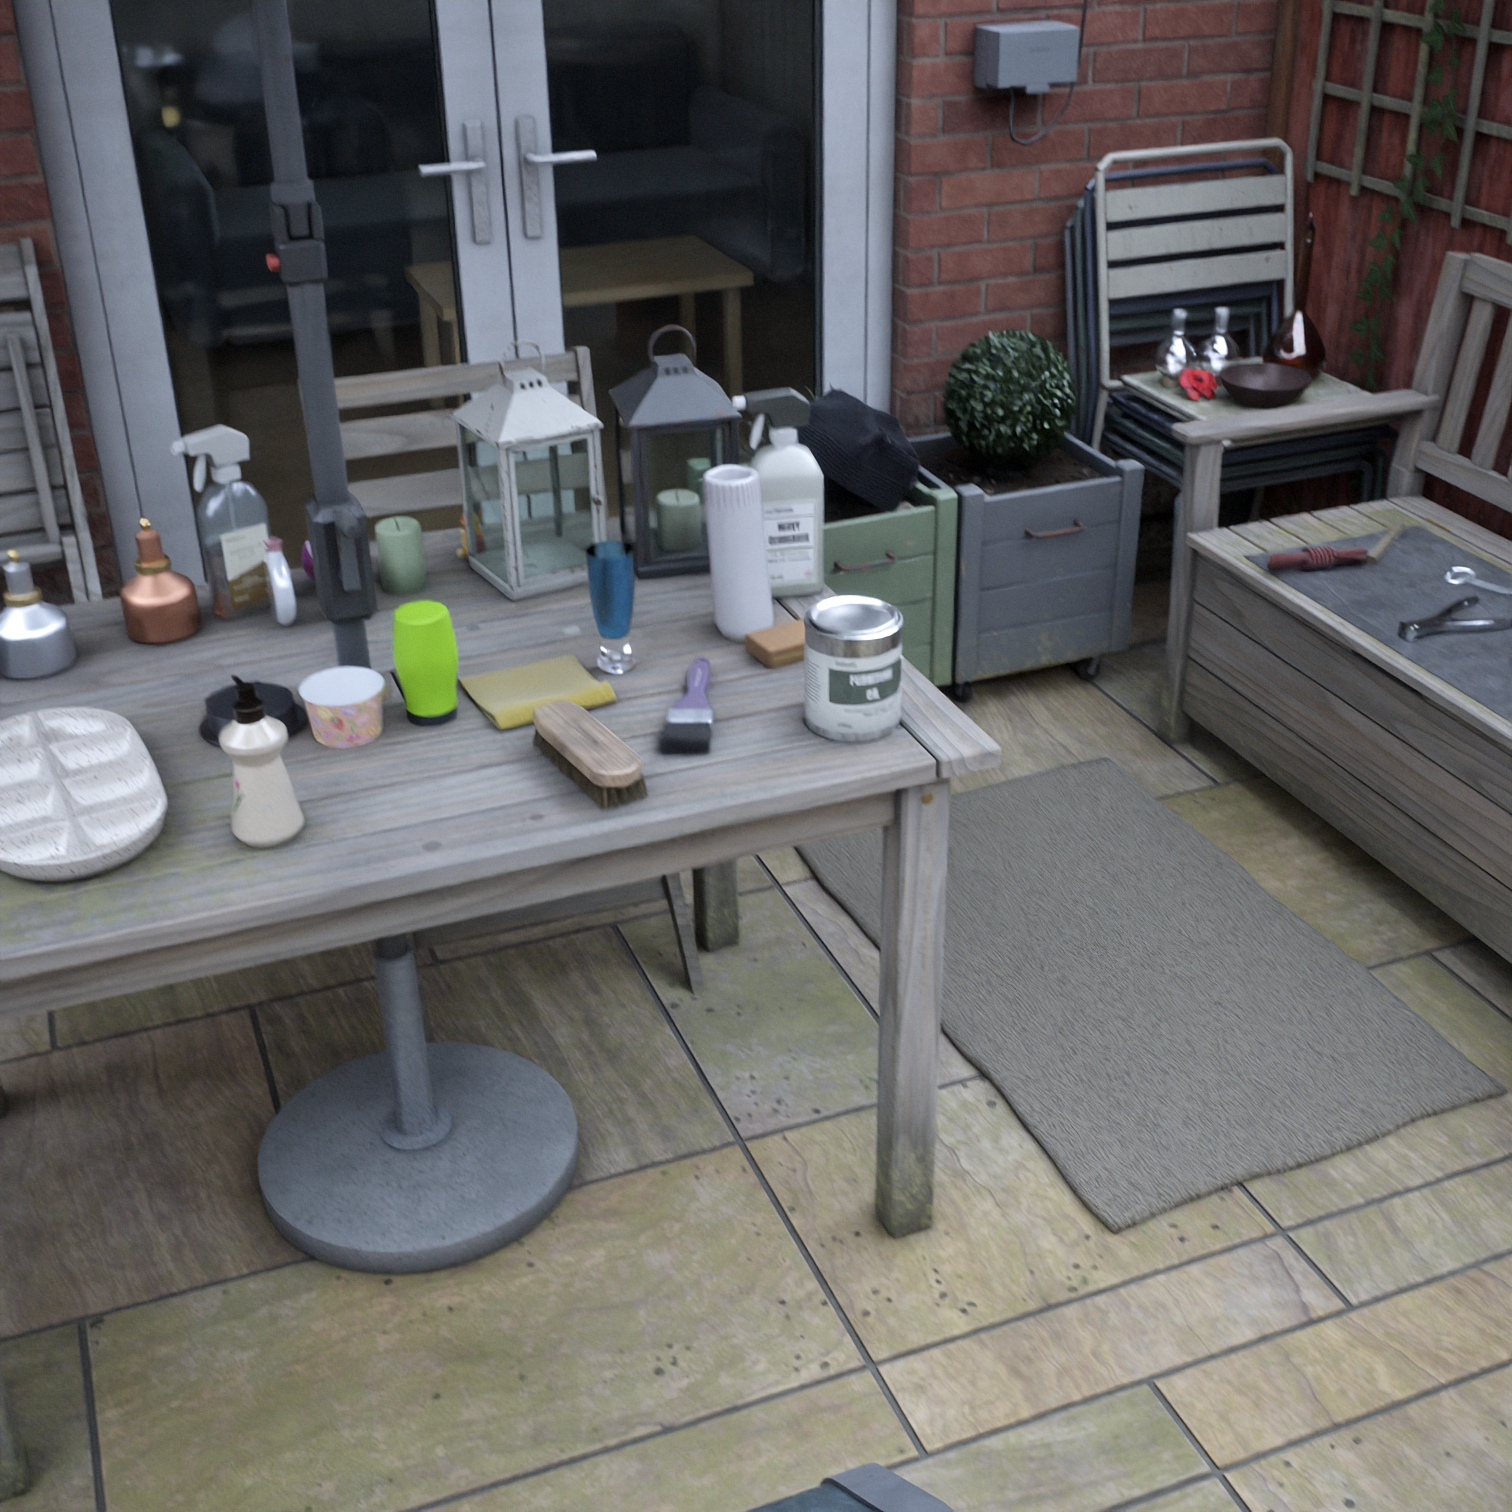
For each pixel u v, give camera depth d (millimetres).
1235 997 2907
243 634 2399
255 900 1845
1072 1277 2393
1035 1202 2517
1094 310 3809
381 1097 2633
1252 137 3949
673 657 2320
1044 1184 2548
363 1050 2828
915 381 3908
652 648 2345
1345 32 3692
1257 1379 2238
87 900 1848
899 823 2157
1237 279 3869
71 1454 2158
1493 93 3361
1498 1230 2453
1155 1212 2484
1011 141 3746
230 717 2124
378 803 2012
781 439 2379
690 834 2065
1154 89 3812
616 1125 2669
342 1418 2204
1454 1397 2207
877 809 2147
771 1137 2642
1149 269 3789
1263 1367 2254
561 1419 2200
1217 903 3139
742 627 2342
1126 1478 2112
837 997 2932
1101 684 3885
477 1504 2092
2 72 3017
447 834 1952
